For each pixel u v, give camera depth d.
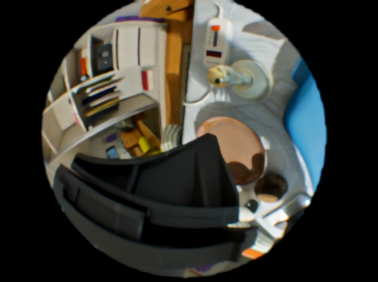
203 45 0.160
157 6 0.159
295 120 0.070
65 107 0.683
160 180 0.056
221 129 0.237
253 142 0.180
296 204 0.085
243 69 0.088
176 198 0.051
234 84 0.066
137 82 1.491
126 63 0.784
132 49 0.712
